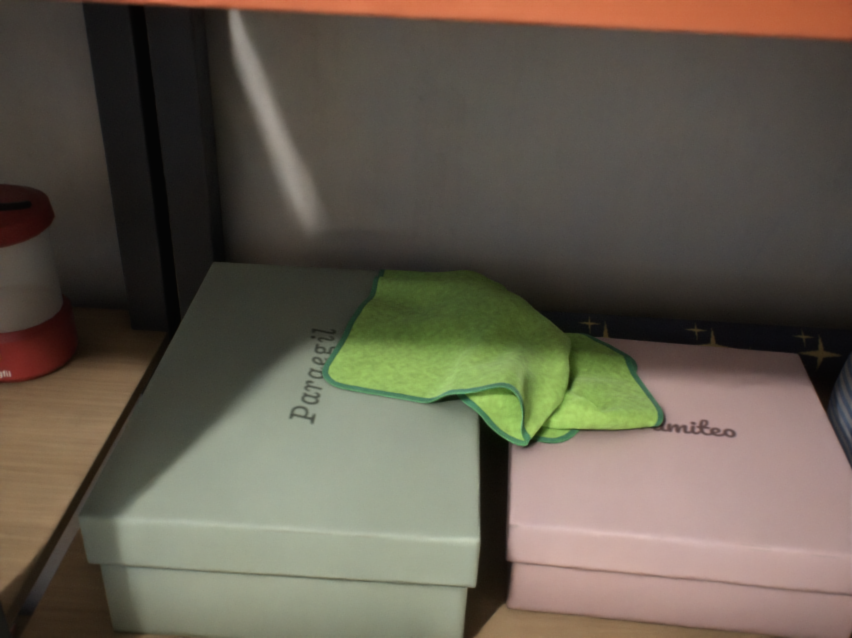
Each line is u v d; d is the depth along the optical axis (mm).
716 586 520
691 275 800
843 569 499
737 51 699
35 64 737
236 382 576
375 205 783
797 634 533
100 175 784
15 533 585
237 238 808
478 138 747
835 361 749
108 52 673
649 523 510
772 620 530
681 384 628
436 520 477
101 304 852
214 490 490
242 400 560
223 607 507
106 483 492
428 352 611
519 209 777
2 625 426
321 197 783
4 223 662
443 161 759
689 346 671
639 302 817
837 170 743
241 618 510
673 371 642
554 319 761
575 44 703
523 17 242
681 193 761
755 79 709
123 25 662
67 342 740
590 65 711
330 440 530
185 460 510
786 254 784
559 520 509
